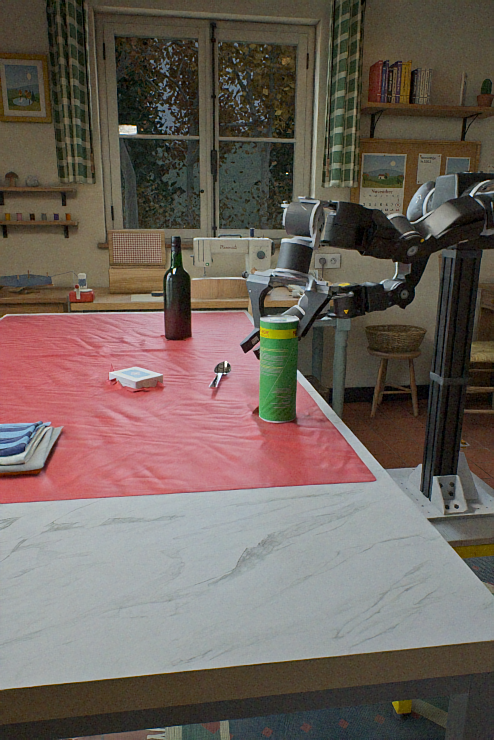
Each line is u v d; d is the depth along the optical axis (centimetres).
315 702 48.7
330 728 131.7
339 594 54.0
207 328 181.0
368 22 309.0
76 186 308.1
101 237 316.8
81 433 93.2
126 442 89.6
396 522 66.9
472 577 56.7
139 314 205.7
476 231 105.8
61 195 308.1
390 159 328.5
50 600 52.9
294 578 56.4
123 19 300.5
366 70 315.3
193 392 115.3
